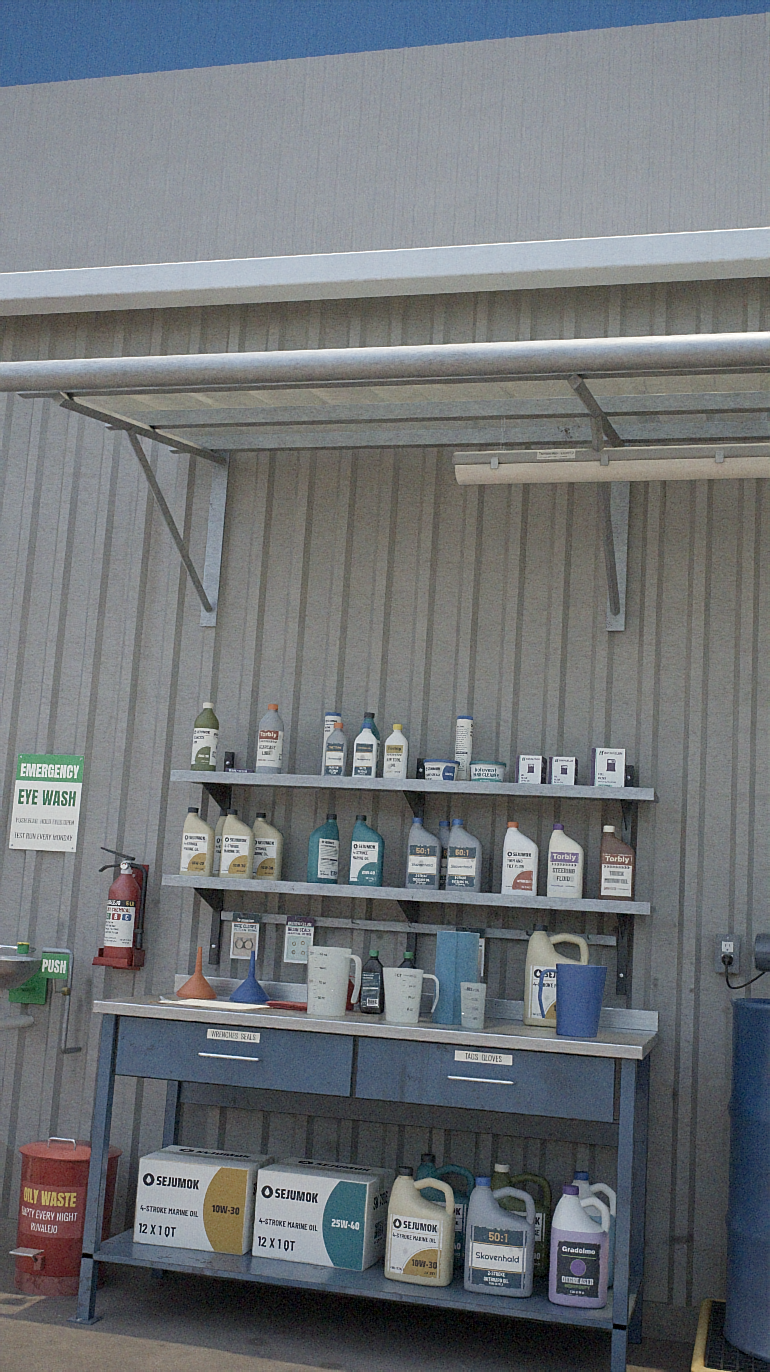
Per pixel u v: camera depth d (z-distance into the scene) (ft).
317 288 16.267
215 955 15.872
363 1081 13.229
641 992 14.736
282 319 17.073
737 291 15.778
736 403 13.367
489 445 15.742
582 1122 14.449
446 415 14.072
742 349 11.140
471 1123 14.722
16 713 17.121
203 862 15.417
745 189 48.466
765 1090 12.321
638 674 15.341
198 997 15.121
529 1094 12.836
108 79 55.640
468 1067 13.010
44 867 16.722
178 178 54.105
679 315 15.899
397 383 12.382
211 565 16.701
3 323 18.098
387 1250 13.353
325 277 16.113
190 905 16.118
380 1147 15.214
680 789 15.046
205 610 16.559
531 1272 13.015
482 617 15.894
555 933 14.956
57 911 16.589
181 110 54.576
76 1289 14.394
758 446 13.126
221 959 15.923
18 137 56.239
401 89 52.341
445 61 52.062
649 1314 14.196
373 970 14.483
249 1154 14.788
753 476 13.256
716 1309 13.541
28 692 17.151
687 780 14.976
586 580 15.668
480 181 50.948
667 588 15.430
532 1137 14.547
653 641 15.301
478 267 15.667
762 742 14.915
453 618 15.976
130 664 16.796
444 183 51.310
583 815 15.255
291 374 12.123
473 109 51.505
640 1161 14.187
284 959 15.546
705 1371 11.603
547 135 50.614
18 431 17.782
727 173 48.719
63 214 55.135
